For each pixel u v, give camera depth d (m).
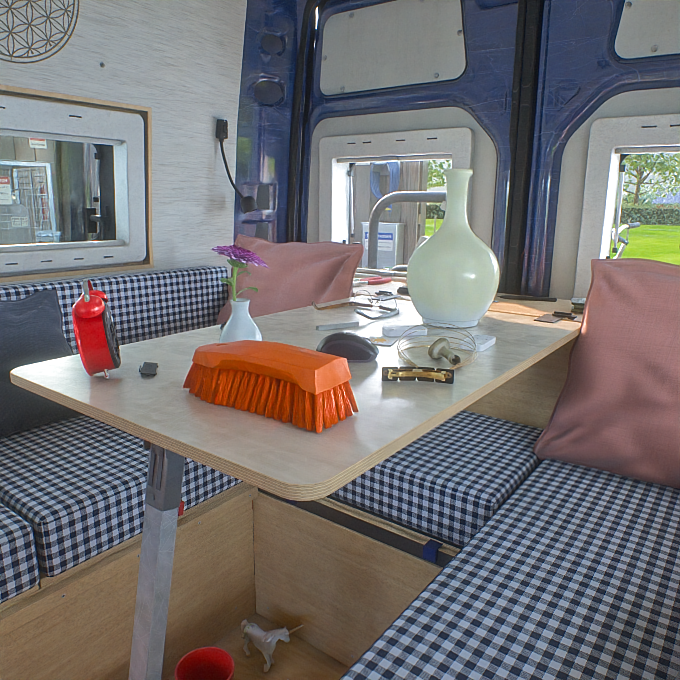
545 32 1.396
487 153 1.547
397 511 1.040
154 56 1.469
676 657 0.592
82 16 1.297
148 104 1.498
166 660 1.113
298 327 1.059
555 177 1.442
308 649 1.206
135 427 0.592
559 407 1.071
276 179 1.871
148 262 1.618
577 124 1.392
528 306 1.313
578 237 1.446
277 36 1.739
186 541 1.110
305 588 1.198
